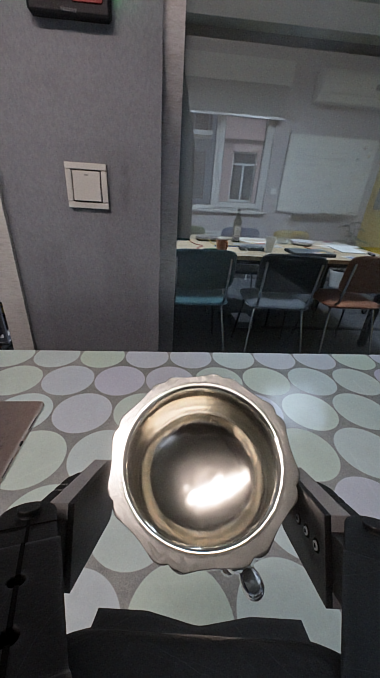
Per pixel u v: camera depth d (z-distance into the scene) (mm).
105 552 264
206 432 134
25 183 569
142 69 501
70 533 73
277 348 2337
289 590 246
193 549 79
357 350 2384
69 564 72
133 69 500
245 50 3103
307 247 2465
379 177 3738
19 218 597
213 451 131
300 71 3220
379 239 3722
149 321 731
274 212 3909
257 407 104
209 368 555
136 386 491
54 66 491
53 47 480
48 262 644
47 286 669
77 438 382
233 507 116
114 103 520
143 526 83
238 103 3264
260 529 81
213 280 1799
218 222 3917
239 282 4084
